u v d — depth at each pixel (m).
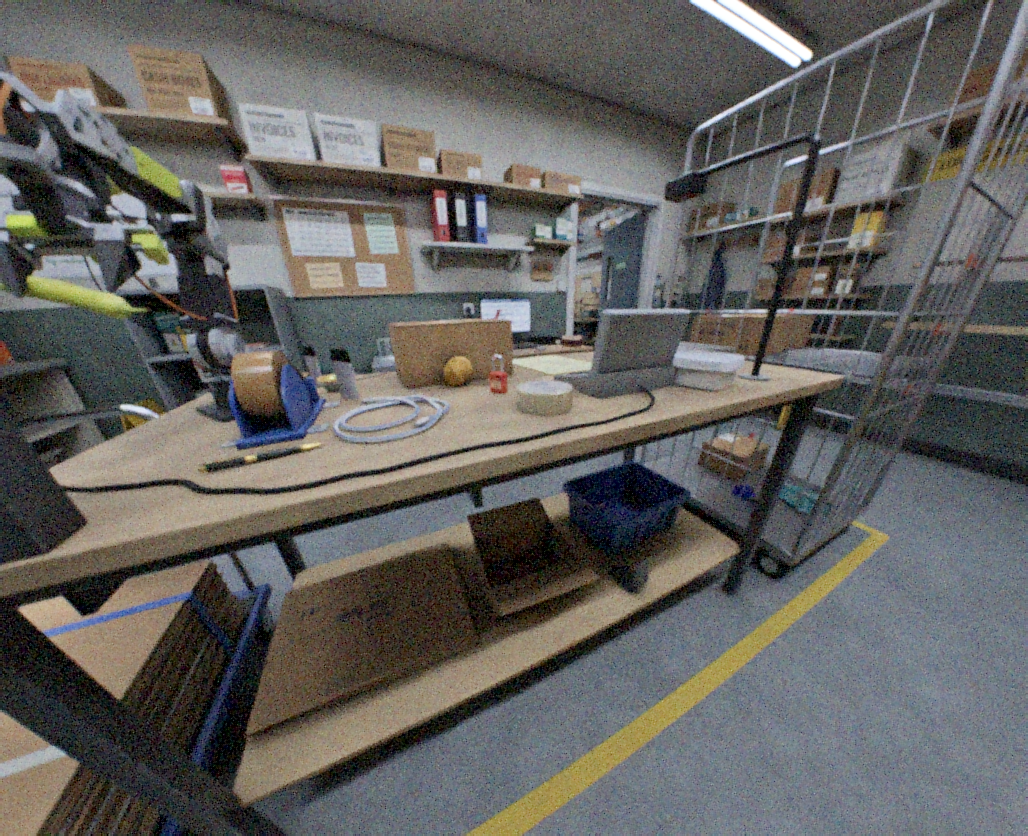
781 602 1.040
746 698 0.780
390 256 2.146
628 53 1.877
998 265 1.582
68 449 1.722
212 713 0.644
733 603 1.049
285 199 1.788
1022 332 1.444
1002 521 1.351
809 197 2.127
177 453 0.399
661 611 1.036
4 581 0.209
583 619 0.806
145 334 1.583
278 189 1.768
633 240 3.270
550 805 0.614
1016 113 1.372
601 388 0.576
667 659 0.887
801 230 2.399
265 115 1.469
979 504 1.480
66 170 0.299
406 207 2.085
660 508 0.996
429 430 0.453
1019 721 0.675
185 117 1.345
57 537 0.228
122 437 0.465
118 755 0.327
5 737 0.417
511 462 0.378
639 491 1.284
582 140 2.397
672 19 1.629
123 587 0.695
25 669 0.262
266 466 0.356
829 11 1.536
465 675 0.683
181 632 0.639
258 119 1.464
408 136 1.753
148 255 0.341
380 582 0.904
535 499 1.075
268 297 1.700
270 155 1.536
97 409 0.652
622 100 2.344
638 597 0.862
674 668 0.862
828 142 2.127
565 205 2.449
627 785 0.639
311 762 0.537
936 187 1.725
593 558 1.008
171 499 0.292
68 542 0.232
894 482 1.711
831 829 0.554
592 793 0.629
